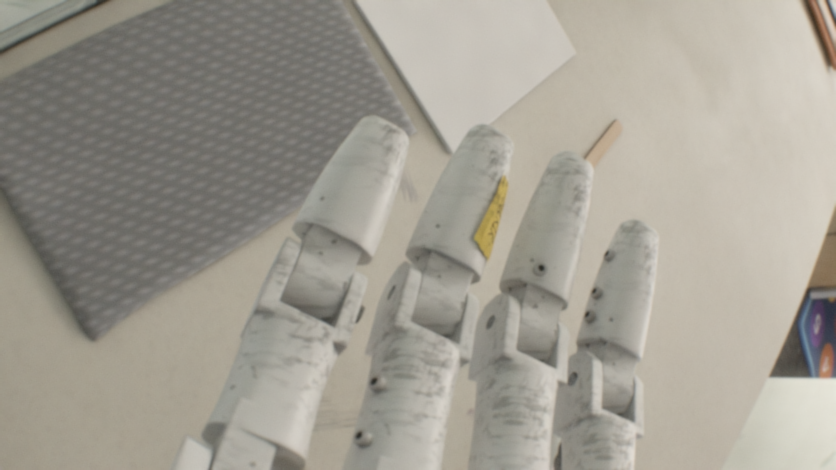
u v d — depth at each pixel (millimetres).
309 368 77
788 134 665
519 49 376
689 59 521
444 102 335
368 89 308
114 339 226
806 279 656
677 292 462
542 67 387
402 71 320
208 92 258
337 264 89
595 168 413
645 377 426
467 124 343
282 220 277
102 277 223
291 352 77
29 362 203
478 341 107
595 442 97
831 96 835
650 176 454
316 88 290
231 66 266
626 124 443
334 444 279
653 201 453
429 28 334
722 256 515
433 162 331
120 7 237
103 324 221
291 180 278
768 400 1753
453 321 96
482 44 357
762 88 629
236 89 266
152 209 238
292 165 279
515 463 84
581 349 116
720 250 514
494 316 107
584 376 106
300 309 86
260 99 273
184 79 252
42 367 206
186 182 248
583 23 427
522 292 107
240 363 75
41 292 209
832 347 2828
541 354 104
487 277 345
